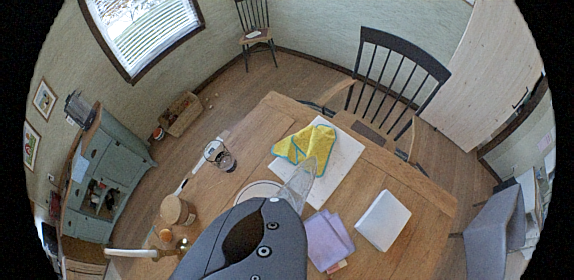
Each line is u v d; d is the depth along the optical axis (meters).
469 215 0.859
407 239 0.371
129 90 1.065
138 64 1.062
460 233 0.645
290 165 0.529
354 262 0.367
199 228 0.444
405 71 1.274
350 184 0.481
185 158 1.450
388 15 0.952
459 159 1.162
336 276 0.353
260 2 1.584
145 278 0.325
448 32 0.656
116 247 0.934
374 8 0.980
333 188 0.481
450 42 0.705
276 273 0.056
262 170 0.528
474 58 0.563
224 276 0.052
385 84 1.568
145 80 1.187
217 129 1.579
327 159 0.522
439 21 0.651
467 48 0.568
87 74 0.528
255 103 1.697
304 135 0.561
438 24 0.679
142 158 1.193
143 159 1.202
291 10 1.498
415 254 0.340
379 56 1.358
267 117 0.630
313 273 0.366
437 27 0.707
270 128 0.604
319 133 0.529
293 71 1.911
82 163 0.544
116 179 0.953
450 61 0.789
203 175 0.534
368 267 0.353
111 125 0.858
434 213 0.389
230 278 0.052
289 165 0.529
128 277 0.305
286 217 0.099
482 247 0.367
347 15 1.205
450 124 1.172
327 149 0.531
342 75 1.821
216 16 1.444
